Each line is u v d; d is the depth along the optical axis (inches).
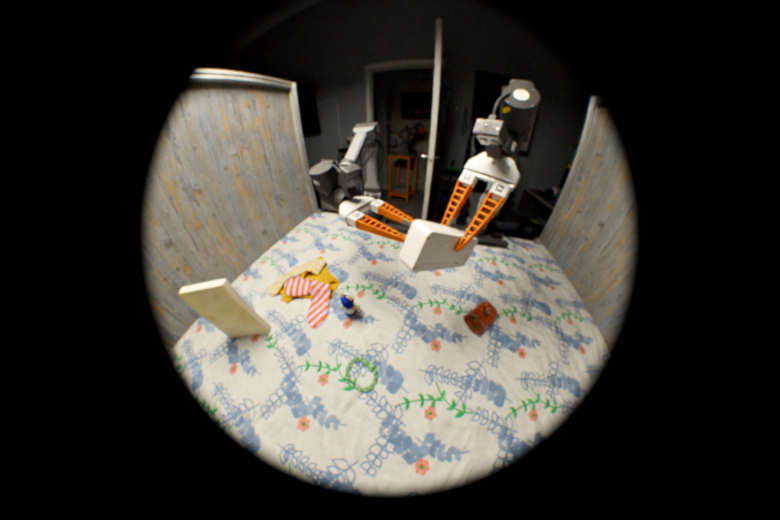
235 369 9.44
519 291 17.43
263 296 17.04
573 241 17.67
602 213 12.27
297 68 58.47
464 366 11.34
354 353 12.71
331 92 64.39
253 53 52.91
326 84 62.27
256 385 8.92
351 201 13.36
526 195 65.39
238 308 10.32
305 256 23.88
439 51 27.23
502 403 8.17
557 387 7.58
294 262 22.64
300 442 6.25
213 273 15.13
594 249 13.41
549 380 8.37
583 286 14.44
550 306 14.75
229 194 16.62
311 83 59.30
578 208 16.86
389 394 9.92
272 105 19.46
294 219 30.87
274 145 22.42
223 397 7.03
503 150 8.17
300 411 8.15
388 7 36.56
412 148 133.30
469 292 18.14
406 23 40.13
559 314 13.55
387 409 8.97
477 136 7.60
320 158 87.51
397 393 9.98
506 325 13.99
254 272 20.34
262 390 8.74
